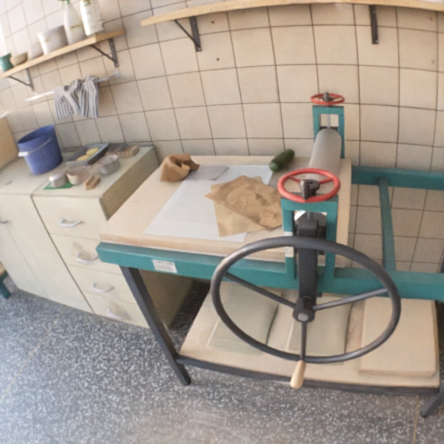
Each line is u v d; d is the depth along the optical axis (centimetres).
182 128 145.0
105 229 102.2
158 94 137.9
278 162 110.5
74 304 186.0
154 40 122.6
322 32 102.1
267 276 84.3
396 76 102.2
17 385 151.3
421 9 83.2
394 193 130.3
